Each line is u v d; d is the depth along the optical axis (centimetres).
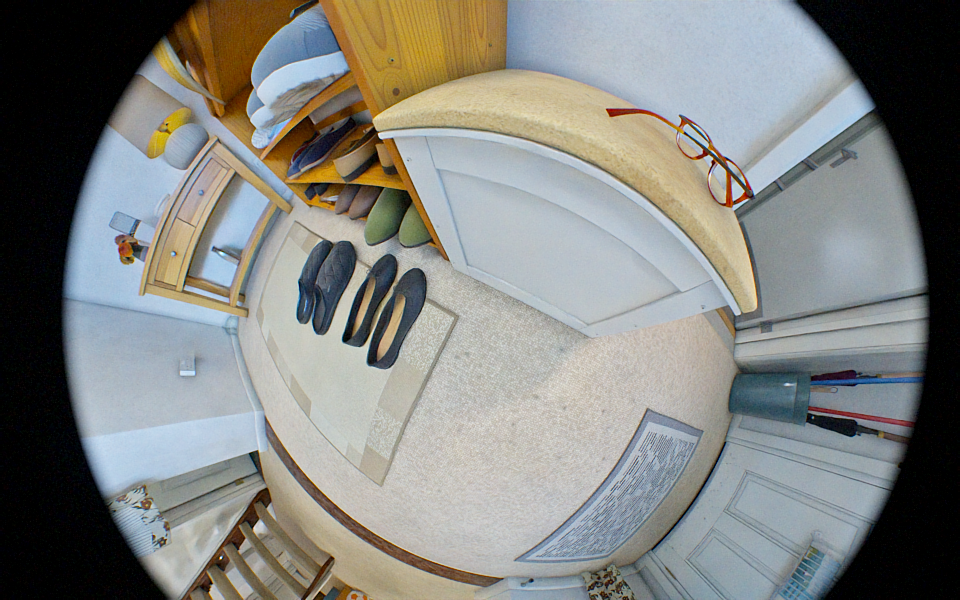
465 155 12.4
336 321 44.5
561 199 13.3
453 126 8.8
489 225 23.3
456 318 44.5
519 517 34.2
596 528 30.1
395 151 14.6
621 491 33.8
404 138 11.3
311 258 40.6
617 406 40.6
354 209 39.2
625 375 42.0
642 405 40.2
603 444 38.7
